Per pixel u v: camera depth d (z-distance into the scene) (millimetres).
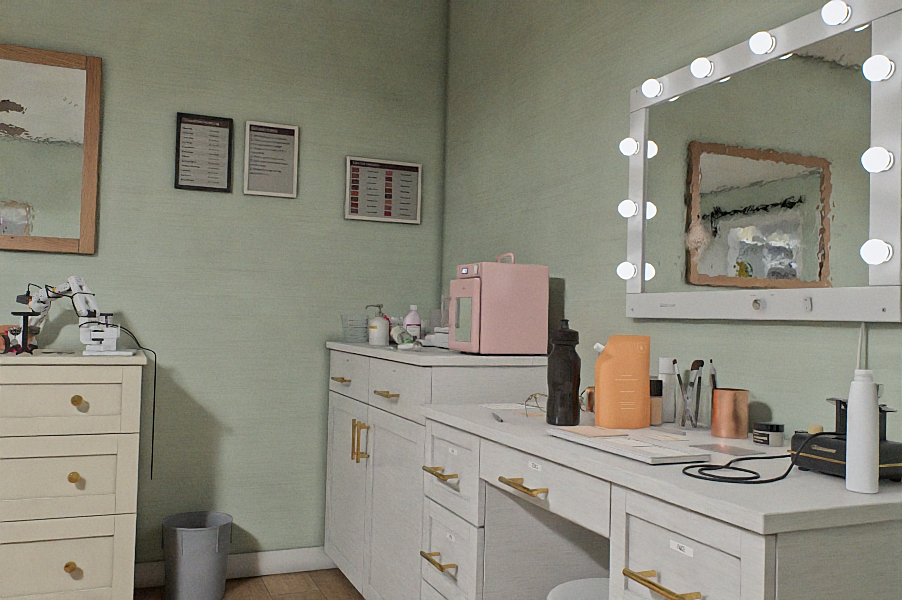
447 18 3350
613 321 2158
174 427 2898
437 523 1952
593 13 2305
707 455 1289
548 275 2325
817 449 1202
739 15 1754
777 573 971
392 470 2399
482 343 2237
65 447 2335
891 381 1380
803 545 989
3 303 2689
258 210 3029
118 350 2511
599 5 2277
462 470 1824
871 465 1078
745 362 1701
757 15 1704
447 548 1889
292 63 3089
